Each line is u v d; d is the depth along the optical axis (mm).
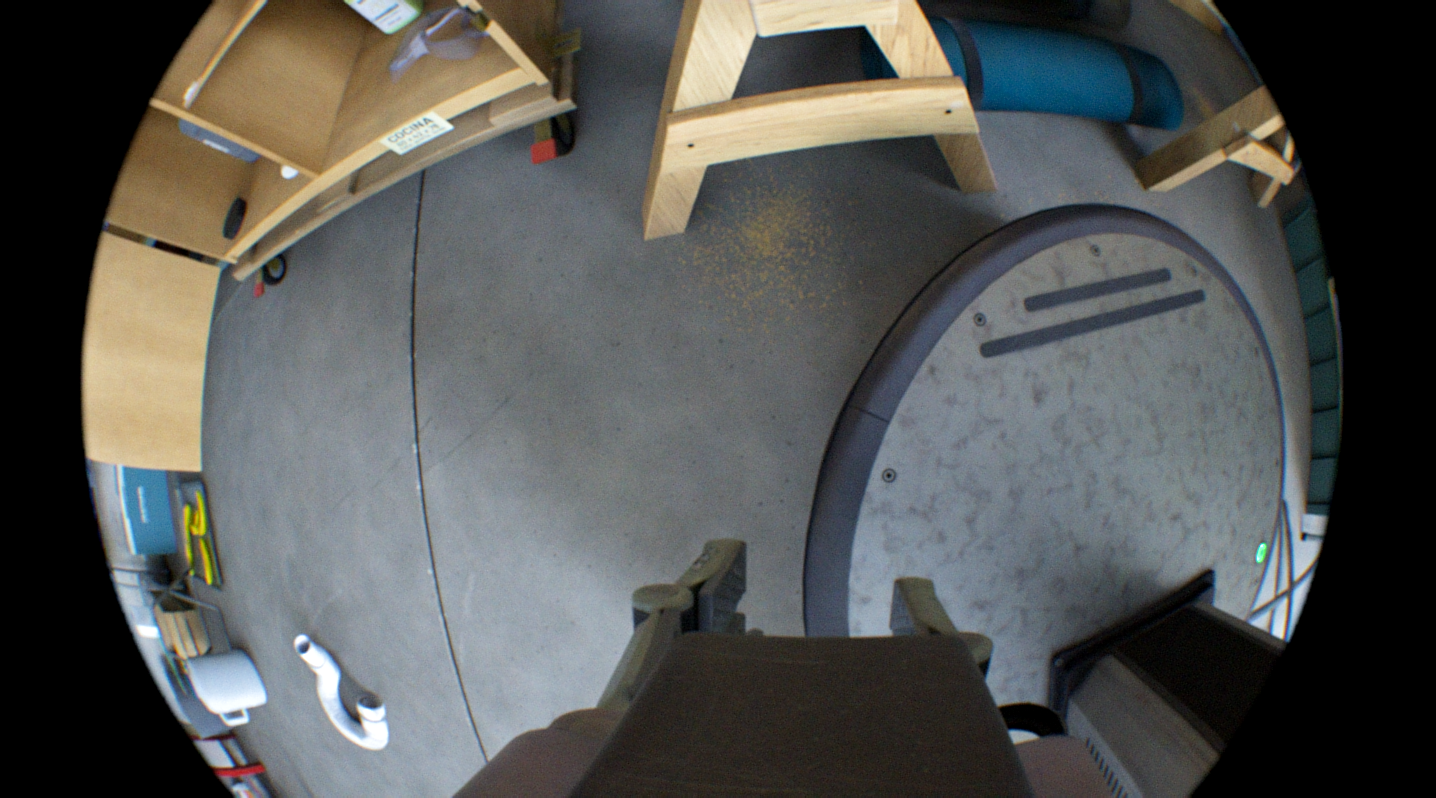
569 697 620
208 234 600
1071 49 427
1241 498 242
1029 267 308
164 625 846
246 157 623
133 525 718
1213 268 266
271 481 795
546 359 662
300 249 822
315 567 747
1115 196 518
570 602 629
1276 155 215
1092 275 297
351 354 749
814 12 197
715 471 605
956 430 312
